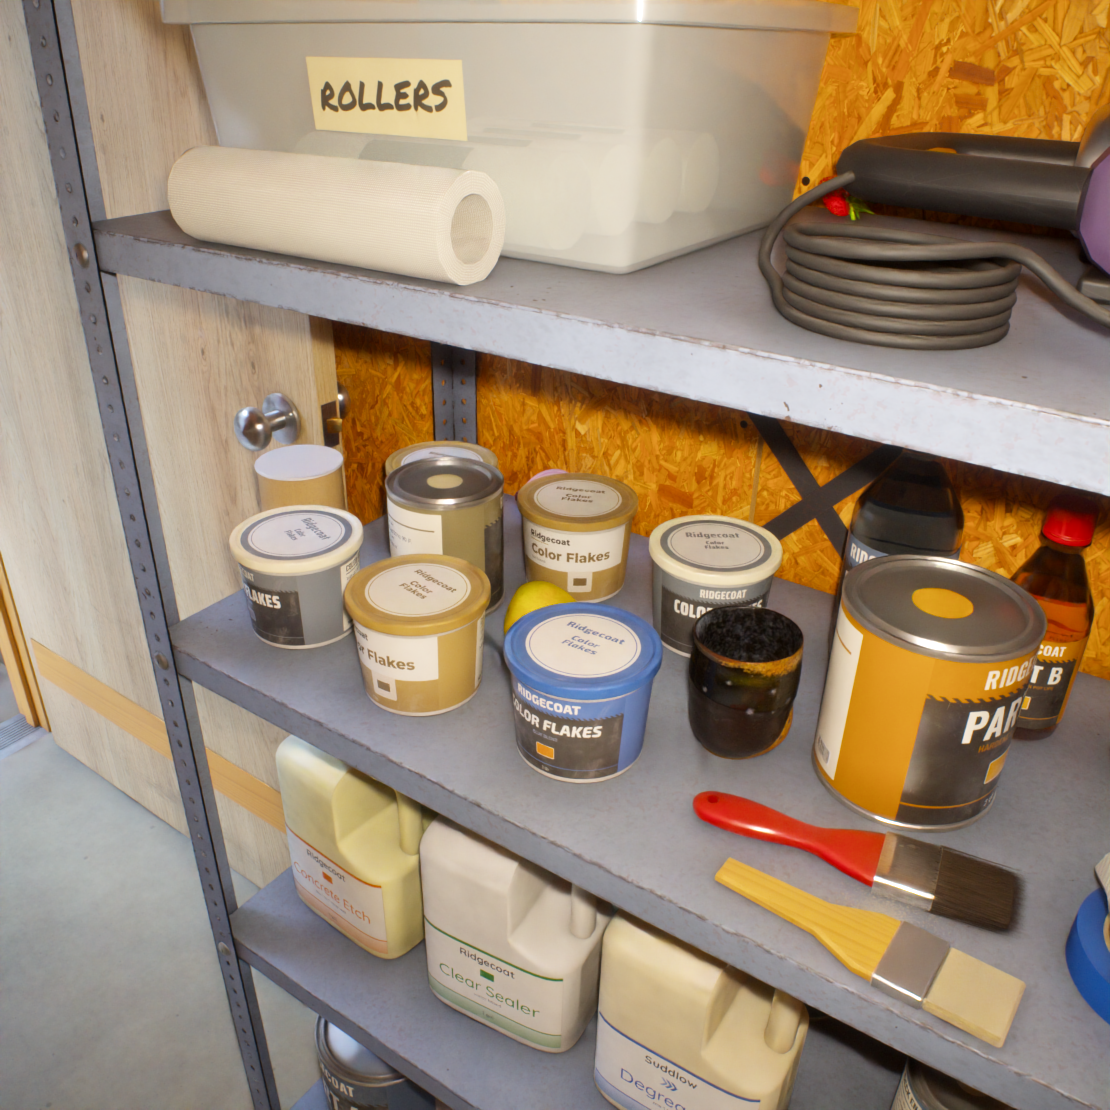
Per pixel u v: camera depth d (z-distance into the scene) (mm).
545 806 693
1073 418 376
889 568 706
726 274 581
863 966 564
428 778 718
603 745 697
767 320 488
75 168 672
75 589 1707
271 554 827
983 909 593
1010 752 751
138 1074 1418
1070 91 696
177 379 1275
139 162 1151
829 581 969
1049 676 728
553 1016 898
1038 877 637
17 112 1263
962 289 435
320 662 845
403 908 994
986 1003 540
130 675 1707
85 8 1104
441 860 876
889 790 666
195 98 1053
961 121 745
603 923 922
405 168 537
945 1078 781
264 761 1535
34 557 1760
